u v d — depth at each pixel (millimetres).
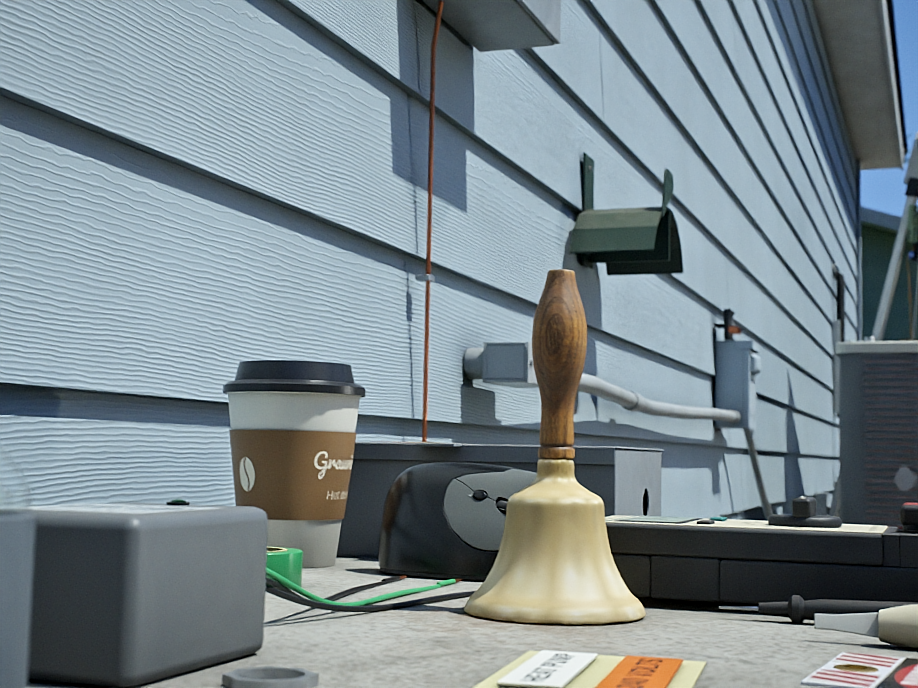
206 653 427
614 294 2309
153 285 952
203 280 1018
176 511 421
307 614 581
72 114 857
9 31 804
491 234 1673
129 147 937
